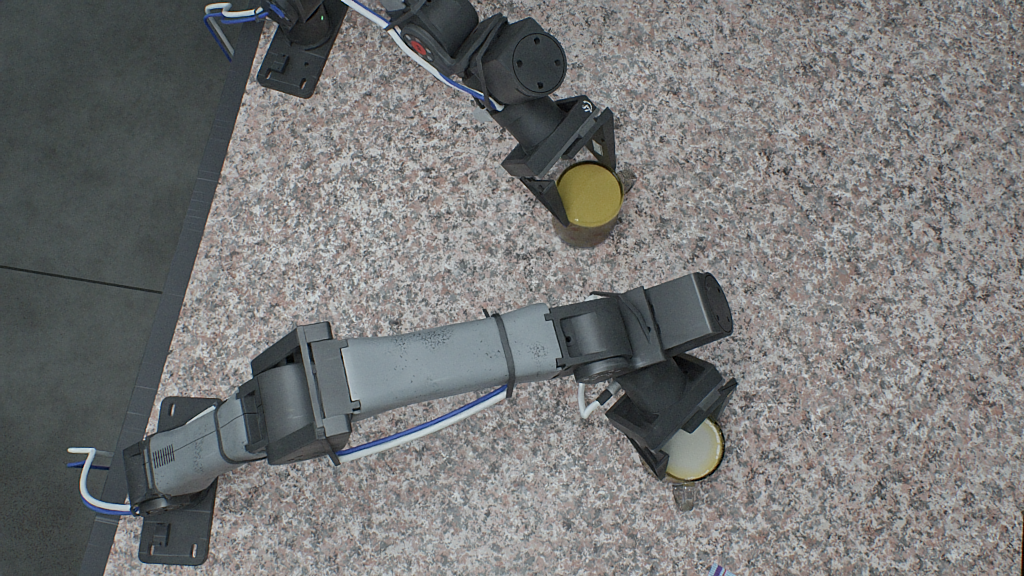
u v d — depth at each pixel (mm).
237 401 695
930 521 947
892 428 973
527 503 954
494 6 1112
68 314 1813
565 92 1080
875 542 941
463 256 1027
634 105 1075
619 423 810
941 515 948
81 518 1708
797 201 1042
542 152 854
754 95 1078
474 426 976
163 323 1011
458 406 982
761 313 1007
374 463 966
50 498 1718
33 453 1740
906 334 1000
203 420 745
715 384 798
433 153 1060
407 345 641
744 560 937
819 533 944
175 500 831
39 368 1784
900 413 977
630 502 954
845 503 952
